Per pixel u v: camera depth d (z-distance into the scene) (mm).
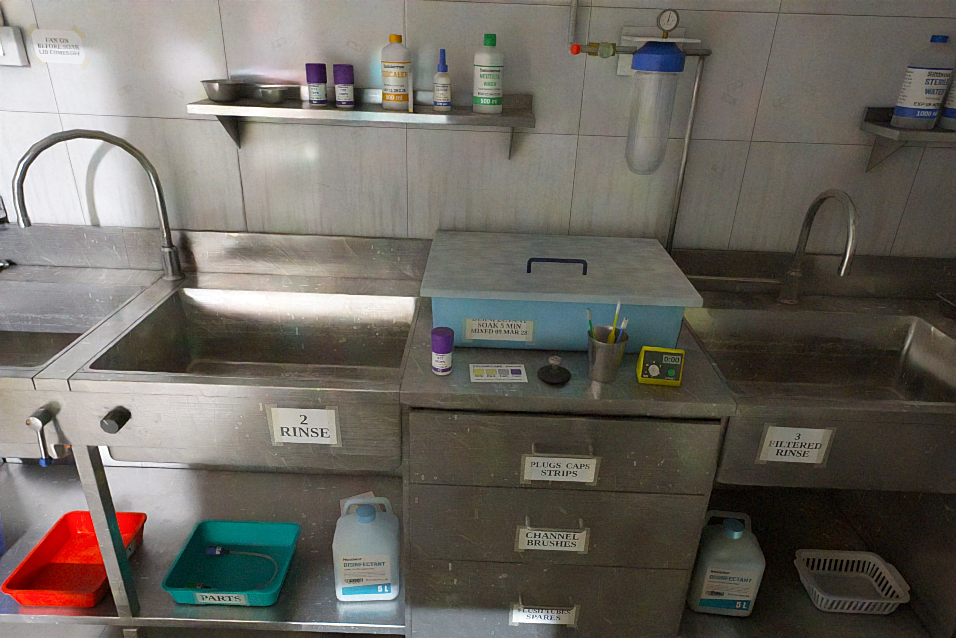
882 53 1580
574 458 1317
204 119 1669
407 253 1800
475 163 1707
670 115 1648
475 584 1521
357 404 1307
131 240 1796
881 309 1761
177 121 1673
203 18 1568
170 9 1561
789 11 1544
